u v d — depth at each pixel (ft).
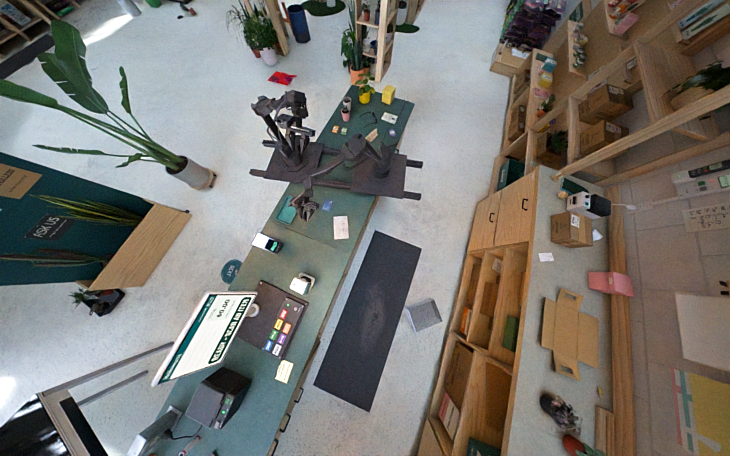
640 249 3.153
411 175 7.366
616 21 4.850
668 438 2.214
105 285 4.842
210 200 6.830
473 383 3.886
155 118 8.070
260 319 3.014
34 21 9.747
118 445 4.520
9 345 5.134
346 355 5.363
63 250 4.116
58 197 3.886
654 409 2.399
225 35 10.152
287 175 3.742
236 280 3.221
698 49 3.226
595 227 3.718
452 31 10.747
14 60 9.266
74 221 4.237
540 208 3.823
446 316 5.778
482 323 4.624
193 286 5.853
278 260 3.354
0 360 5.006
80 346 5.199
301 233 3.524
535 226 3.689
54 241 4.045
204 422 2.235
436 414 4.697
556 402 2.535
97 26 10.360
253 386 2.734
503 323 3.871
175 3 11.246
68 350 5.155
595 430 2.630
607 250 3.564
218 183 7.065
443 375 4.986
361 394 5.061
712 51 3.085
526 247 3.966
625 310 3.019
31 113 8.070
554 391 2.796
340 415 4.904
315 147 3.976
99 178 7.029
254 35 8.354
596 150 3.865
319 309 3.115
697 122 2.747
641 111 3.882
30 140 7.567
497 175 7.110
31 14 10.207
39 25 10.362
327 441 4.712
